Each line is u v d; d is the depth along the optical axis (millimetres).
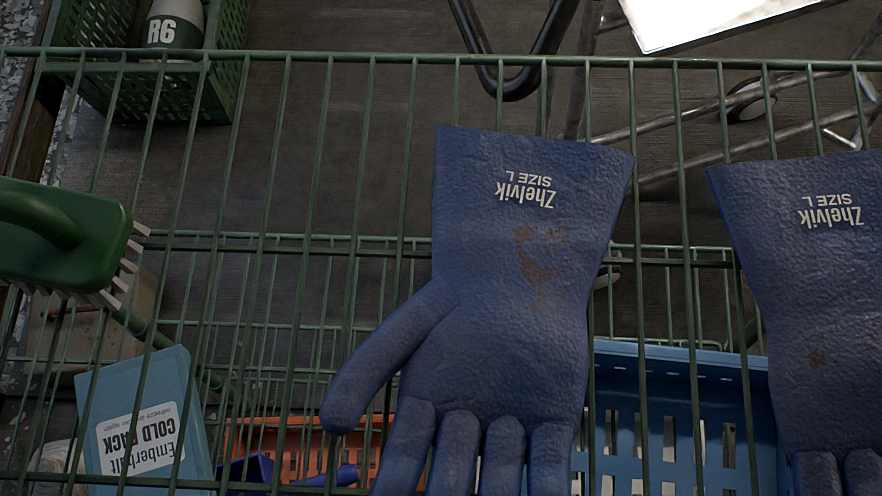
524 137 527
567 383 465
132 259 1974
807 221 494
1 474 484
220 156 2072
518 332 472
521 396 461
